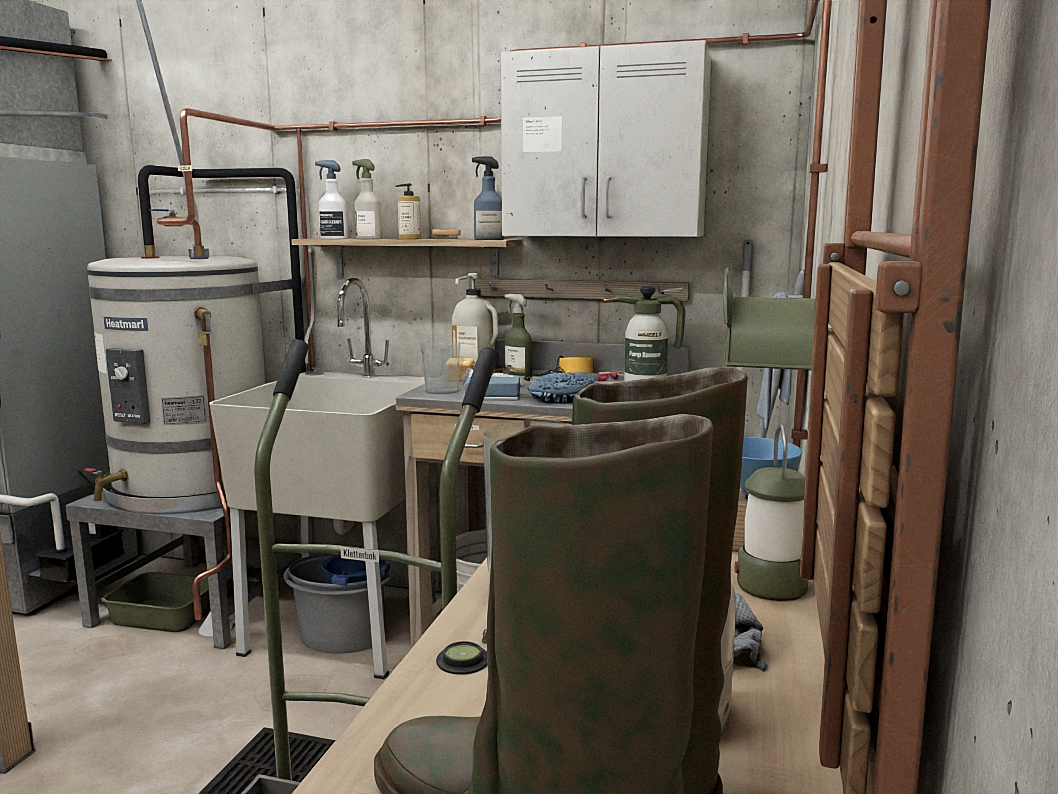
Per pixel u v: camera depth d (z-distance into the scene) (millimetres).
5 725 2114
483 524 3053
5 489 2837
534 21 2637
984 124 460
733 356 1427
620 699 444
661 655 438
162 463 2687
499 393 2344
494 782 506
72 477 3103
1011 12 420
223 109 2995
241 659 2670
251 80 2942
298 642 2778
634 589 428
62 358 3027
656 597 429
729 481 579
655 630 434
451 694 849
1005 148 417
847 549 500
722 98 2532
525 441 502
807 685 865
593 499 421
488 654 497
